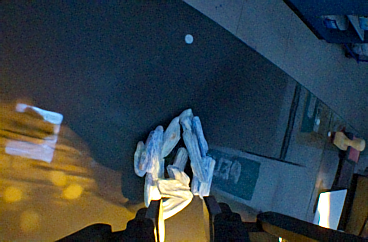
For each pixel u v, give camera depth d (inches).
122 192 12.88
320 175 26.23
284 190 21.99
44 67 10.05
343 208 33.04
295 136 21.93
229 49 16.05
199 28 14.49
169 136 13.29
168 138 13.25
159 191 12.91
